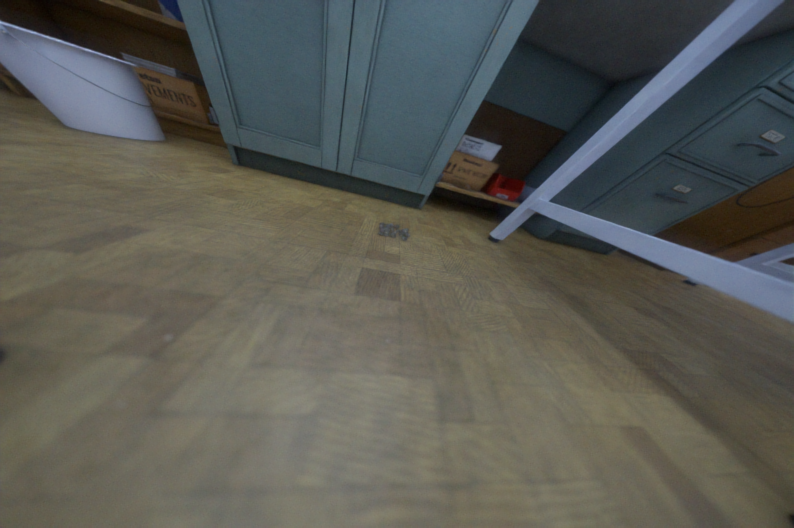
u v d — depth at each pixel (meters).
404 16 0.386
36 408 0.110
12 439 0.099
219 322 0.178
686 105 0.555
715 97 0.507
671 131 0.568
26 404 0.110
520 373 0.215
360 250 0.362
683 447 0.189
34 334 0.137
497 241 0.639
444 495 0.121
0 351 0.124
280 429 0.128
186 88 0.693
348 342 0.194
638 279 0.703
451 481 0.127
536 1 0.362
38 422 0.106
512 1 0.363
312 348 0.179
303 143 0.578
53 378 0.121
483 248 0.556
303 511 0.103
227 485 0.104
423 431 0.146
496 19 0.386
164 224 0.280
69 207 0.260
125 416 0.115
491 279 0.397
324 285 0.256
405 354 0.199
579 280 0.530
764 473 0.187
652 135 0.608
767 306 0.189
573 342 0.287
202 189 0.415
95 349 0.139
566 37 0.629
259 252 0.281
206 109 0.753
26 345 0.131
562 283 0.479
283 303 0.214
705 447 0.195
